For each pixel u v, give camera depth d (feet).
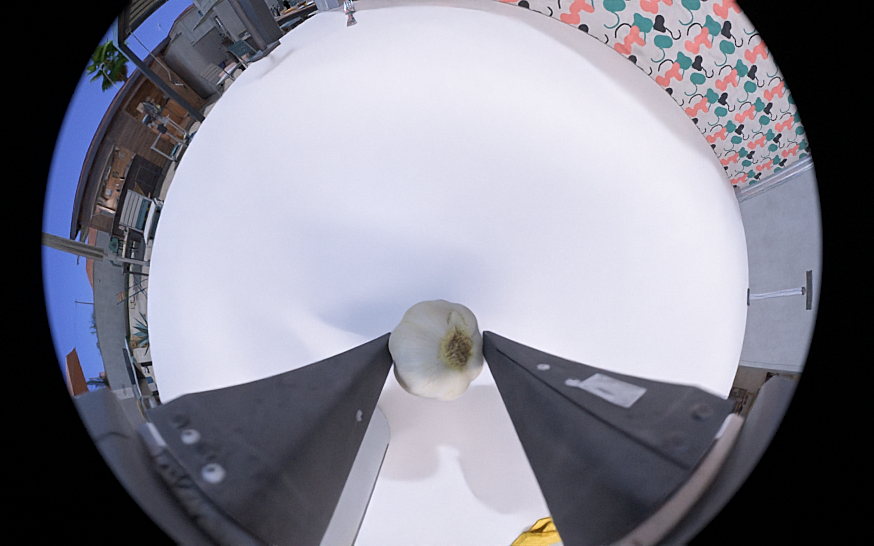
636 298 0.331
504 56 0.493
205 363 0.319
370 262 0.369
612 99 0.463
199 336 0.337
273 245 0.382
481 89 0.450
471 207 0.383
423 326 0.236
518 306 0.345
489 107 0.434
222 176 0.441
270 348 0.338
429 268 0.363
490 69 0.472
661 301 0.321
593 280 0.347
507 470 0.266
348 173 0.407
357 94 0.461
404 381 0.213
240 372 0.322
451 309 0.273
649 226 0.363
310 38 0.626
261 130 0.464
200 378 0.304
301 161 0.422
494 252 0.365
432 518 0.223
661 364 0.281
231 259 0.381
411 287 0.358
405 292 0.357
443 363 0.224
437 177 0.397
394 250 0.371
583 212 0.375
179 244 0.405
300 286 0.363
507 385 0.171
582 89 0.464
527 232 0.370
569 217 0.374
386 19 0.607
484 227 0.375
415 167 0.403
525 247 0.365
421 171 0.401
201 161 0.480
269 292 0.362
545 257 0.360
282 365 0.330
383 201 0.391
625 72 0.541
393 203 0.389
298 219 0.391
